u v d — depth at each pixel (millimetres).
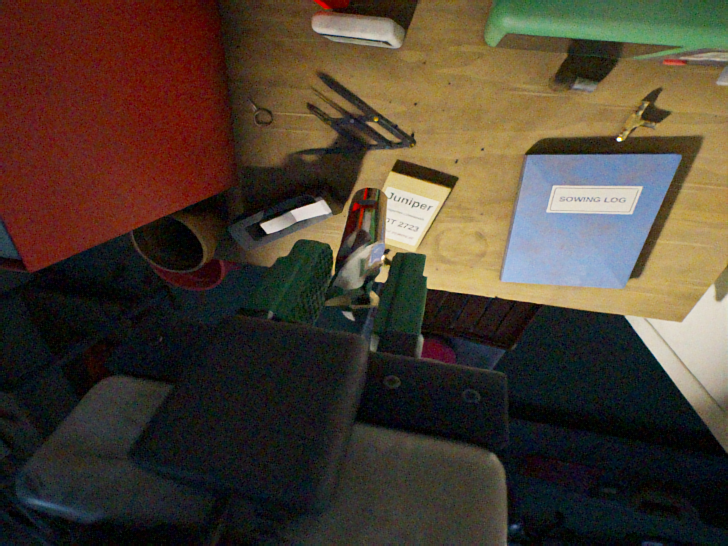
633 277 510
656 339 655
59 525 2036
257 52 449
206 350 74
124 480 74
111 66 313
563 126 426
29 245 279
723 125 395
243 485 57
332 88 452
